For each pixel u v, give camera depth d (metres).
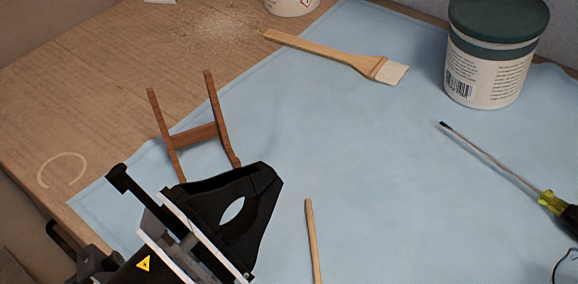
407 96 0.745
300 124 0.729
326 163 0.677
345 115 0.735
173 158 0.665
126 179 0.349
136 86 0.809
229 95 0.780
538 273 0.555
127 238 0.621
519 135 0.687
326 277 0.568
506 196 0.623
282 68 0.814
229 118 0.747
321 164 0.677
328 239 0.600
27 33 0.894
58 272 1.192
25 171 0.706
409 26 0.863
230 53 0.850
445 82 0.742
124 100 0.789
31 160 0.719
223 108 0.762
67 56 0.874
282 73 0.806
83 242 0.627
